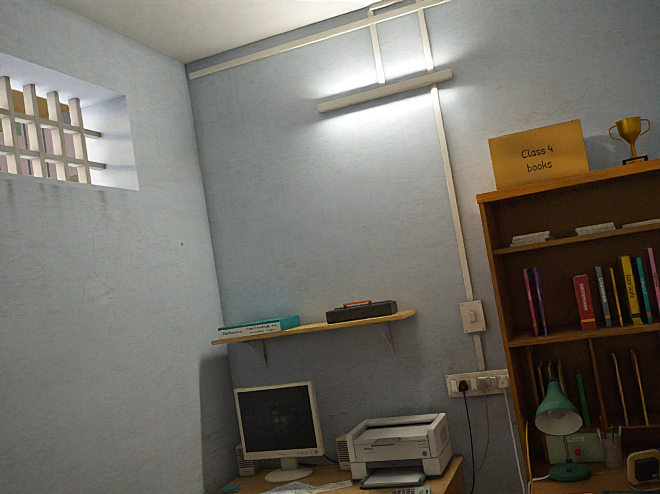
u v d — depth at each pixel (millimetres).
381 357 2782
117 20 2565
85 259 2265
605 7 2473
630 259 2423
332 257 2861
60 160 2441
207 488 2707
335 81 2858
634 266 2321
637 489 1998
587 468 2189
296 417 2720
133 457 2320
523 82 2578
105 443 2203
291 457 2779
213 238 3073
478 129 2640
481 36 2636
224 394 2954
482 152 2634
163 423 2511
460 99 2665
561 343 2508
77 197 2281
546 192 2425
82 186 2314
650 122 2418
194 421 2702
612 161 2464
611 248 2446
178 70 3064
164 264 2695
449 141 2681
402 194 2751
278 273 2953
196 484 2641
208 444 2768
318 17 2841
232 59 3038
